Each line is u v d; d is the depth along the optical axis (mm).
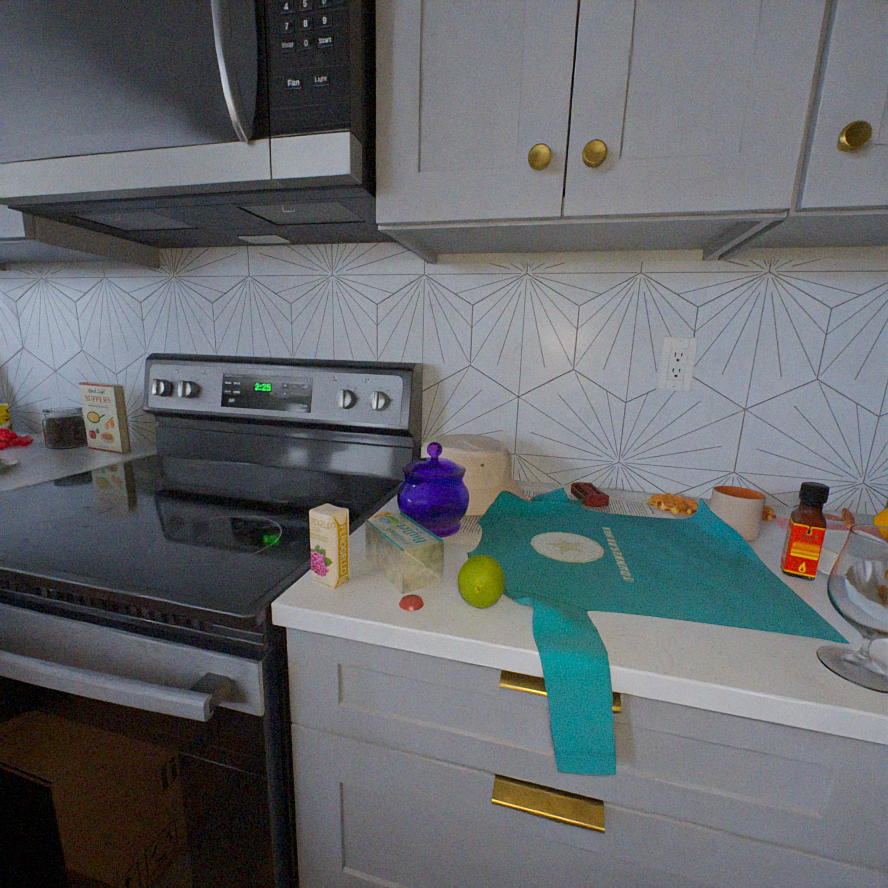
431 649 498
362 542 718
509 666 478
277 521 792
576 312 988
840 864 453
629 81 616
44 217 929
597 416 1020
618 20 600
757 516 751
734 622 528
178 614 544
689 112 606
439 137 689
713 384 950
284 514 825
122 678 541
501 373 1054
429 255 977
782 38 562
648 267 936
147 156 731
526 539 743
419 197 707
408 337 1091
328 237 1026
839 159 572
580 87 625
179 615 544
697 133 608
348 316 1118
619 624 520
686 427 979
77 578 585
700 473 991
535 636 489
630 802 497
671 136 616
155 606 550
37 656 638
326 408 1066
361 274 1089
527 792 517
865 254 847
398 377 1023
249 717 562
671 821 490
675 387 964
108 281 1272
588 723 459
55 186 785
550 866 549
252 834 605
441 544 588
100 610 608
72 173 772
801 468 941
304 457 1138
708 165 607
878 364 872
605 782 500
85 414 1243
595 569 648
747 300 905
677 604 562
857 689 428
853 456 913
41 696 658
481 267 1018
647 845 503
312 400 1074
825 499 615
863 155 566
